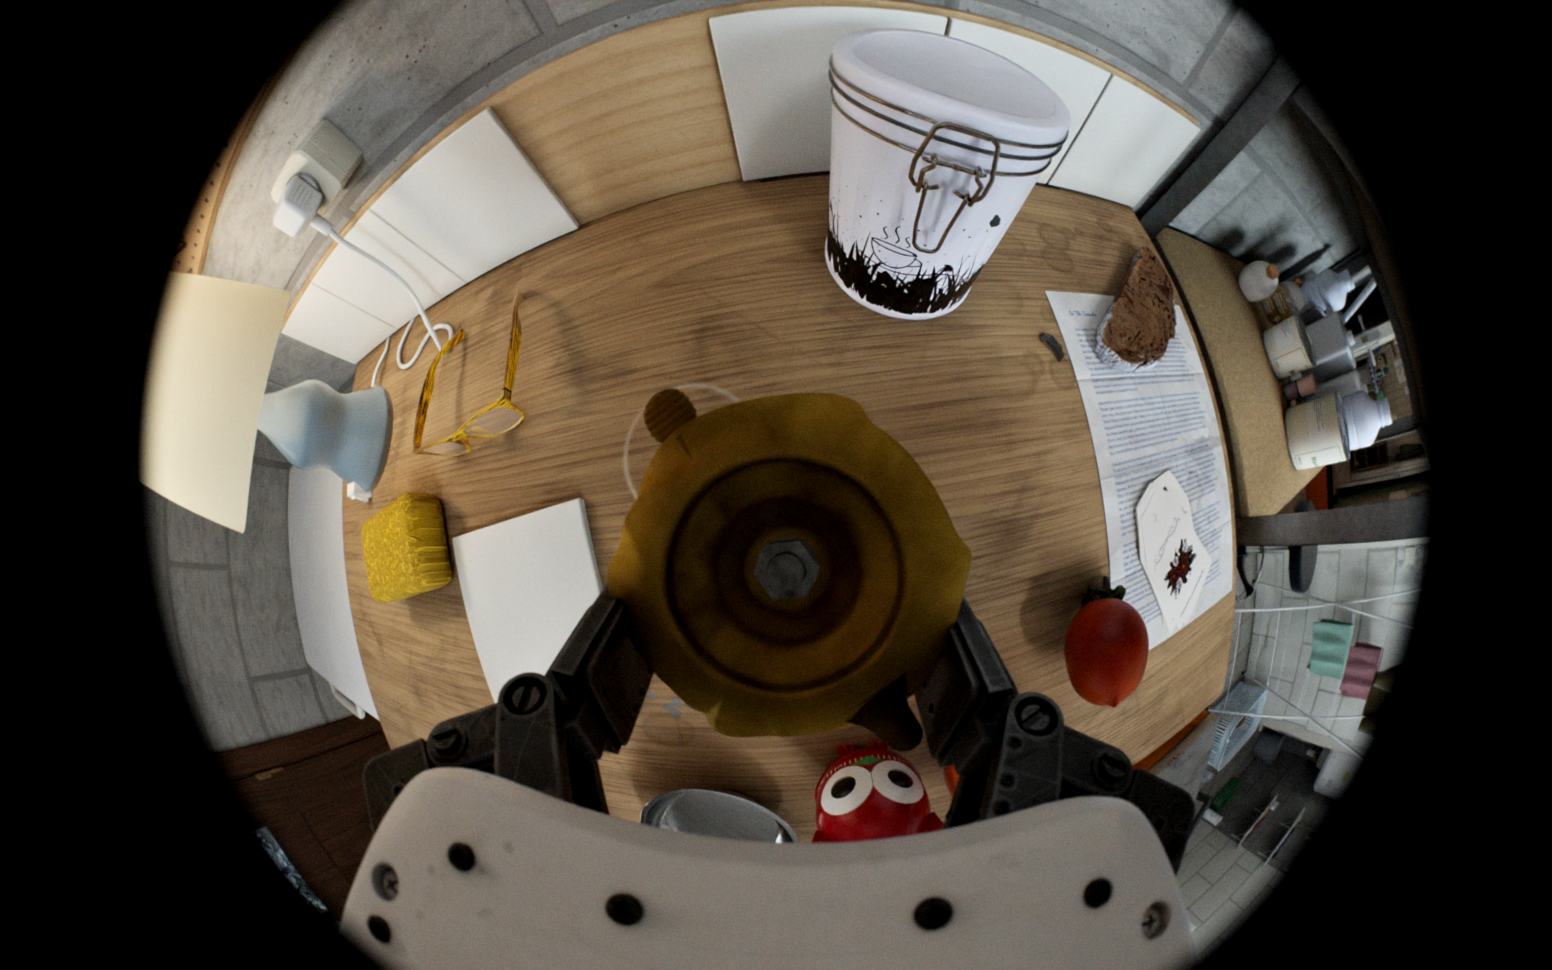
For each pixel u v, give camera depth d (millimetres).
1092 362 210
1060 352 211
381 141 79
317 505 288
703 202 248
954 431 211
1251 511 194
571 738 50
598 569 212
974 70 81
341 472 196
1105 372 209
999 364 215
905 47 85
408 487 234
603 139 177
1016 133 78
